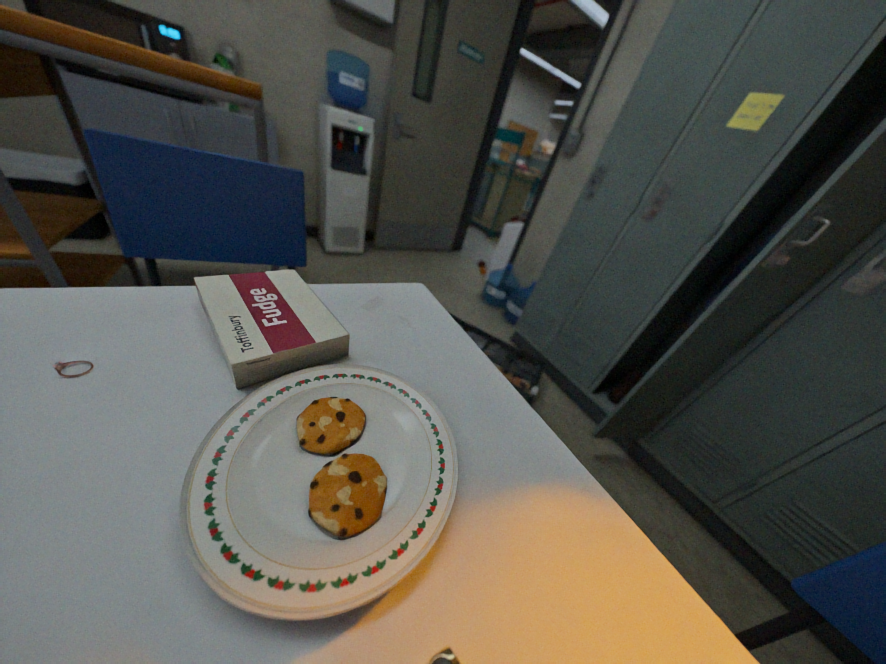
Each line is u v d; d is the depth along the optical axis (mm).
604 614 206
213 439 221
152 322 321
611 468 1246
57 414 222
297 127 2001
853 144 983
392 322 440
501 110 2489
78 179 1473
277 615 155
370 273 2201
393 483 239
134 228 618
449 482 241
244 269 1801
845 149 998
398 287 540
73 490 189
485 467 278
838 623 371
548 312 1603
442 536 221
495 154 7648
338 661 158
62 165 1570
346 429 260
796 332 856
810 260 757
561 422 1400
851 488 803
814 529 868
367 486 225
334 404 277
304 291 385
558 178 1948
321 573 177
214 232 679
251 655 153
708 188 987
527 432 328
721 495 1047
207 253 692
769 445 930
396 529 208
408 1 1740
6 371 239
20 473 189
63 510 180
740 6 880
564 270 1491
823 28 761
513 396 372
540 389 1568
